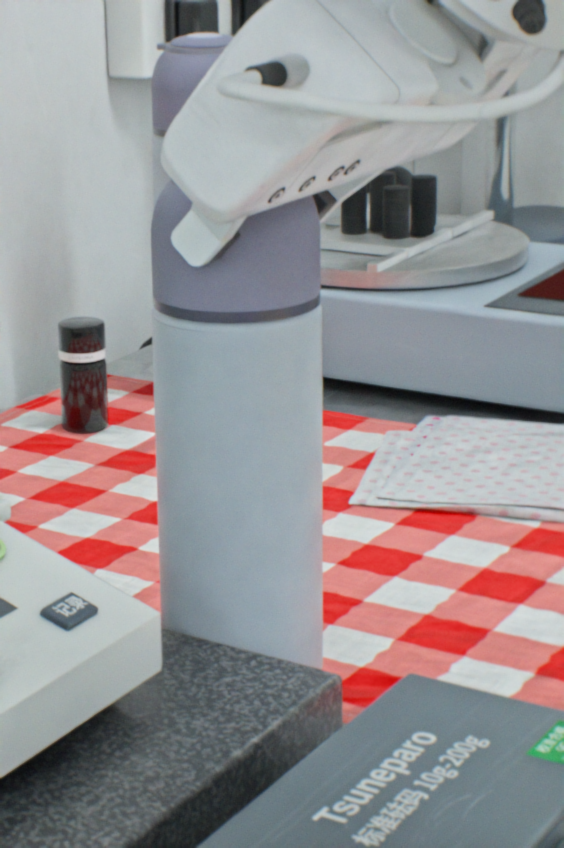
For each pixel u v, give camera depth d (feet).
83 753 2.233
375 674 2.722
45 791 2.148
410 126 2.341
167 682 2.408
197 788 2.149
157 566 3.144
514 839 1.945
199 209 2.138
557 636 2.826
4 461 3.703
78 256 4.420
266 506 2.483
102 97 4.406
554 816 1.989
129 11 4.317
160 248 2.442
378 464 3.573
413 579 3.055
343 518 3.331
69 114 4.310
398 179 4.584
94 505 3.448
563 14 2.080
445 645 2.807
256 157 2.060
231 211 2.102
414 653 2.785
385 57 2.094
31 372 4.335
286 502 2.493
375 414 3.919
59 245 4.352
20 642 2.218
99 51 4.369
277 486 2.480
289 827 1.984
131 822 2.075
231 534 2.493
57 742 2.262
